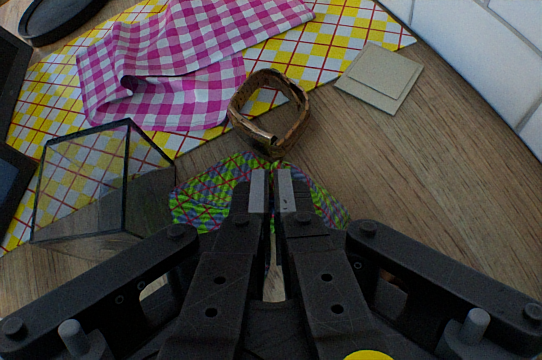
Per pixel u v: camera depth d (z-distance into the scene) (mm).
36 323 58
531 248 205
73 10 419
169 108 309
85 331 64
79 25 414
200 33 349
